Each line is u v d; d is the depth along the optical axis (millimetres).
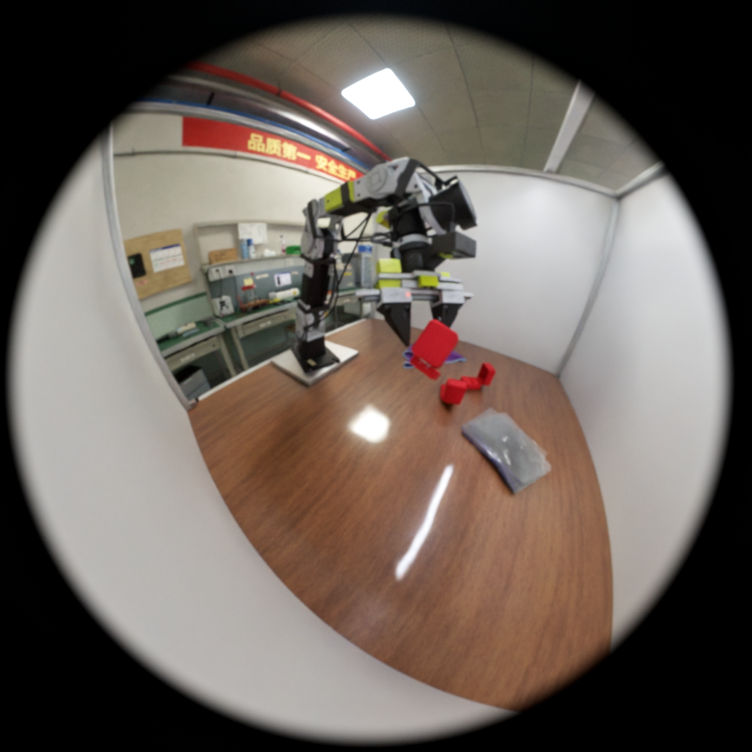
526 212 407
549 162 216
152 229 635
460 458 328
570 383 488
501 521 216
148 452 106
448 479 293
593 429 300
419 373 585
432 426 401
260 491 261
